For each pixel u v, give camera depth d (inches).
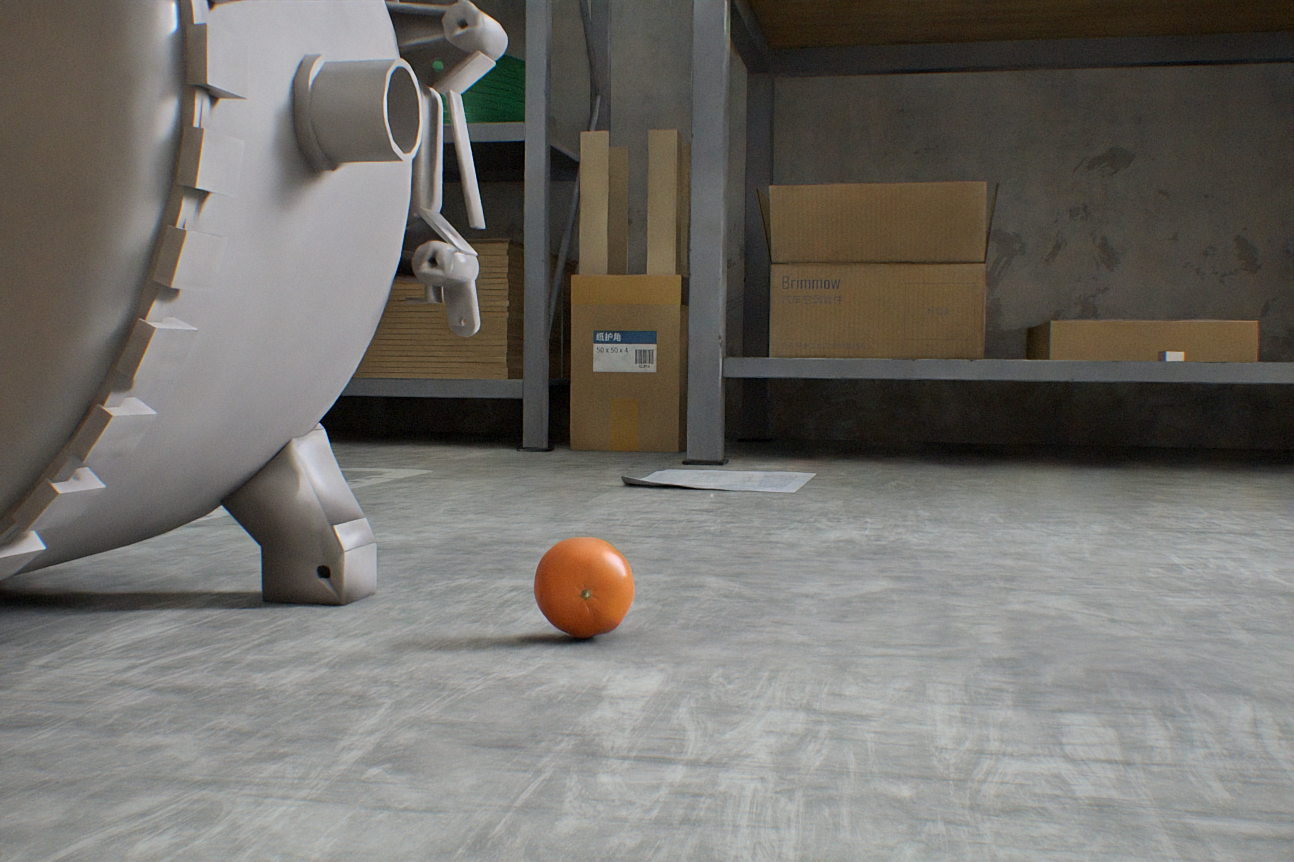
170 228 22.26
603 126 107.41
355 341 31.87
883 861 15.87
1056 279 105.69
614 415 92.17
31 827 16.70
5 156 22.02
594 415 92.46
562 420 113.83
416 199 33.70
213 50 22.16
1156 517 53.81
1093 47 99.38
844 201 84.85
